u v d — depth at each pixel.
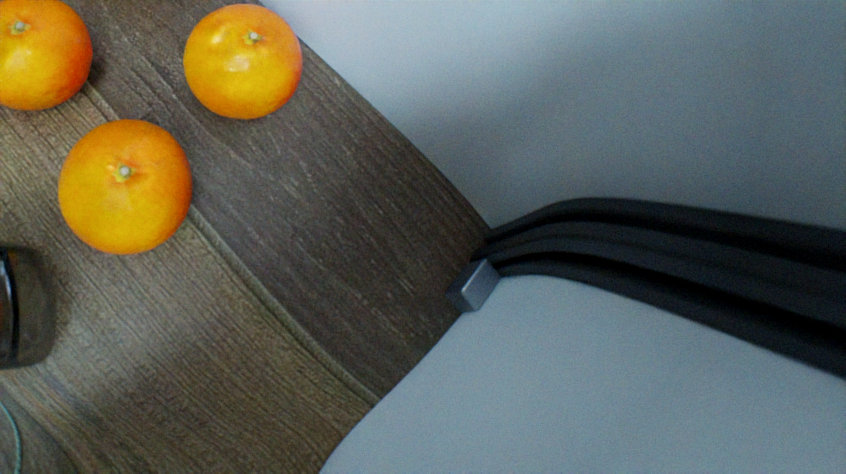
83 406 0.260
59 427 0.251
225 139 0.332
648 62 0.154
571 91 0.184
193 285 0.294
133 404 0.263
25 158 0.323
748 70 0.146
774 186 0.166
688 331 0.188
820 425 0.171
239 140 0.332
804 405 0.174
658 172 0.179
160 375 0.272
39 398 0.260
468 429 0.197
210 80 0.287
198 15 0.371
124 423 0.256
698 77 0.151
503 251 0.253
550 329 0.204
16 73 0.280
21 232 0.304
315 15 0.330
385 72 0.308
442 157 0.313
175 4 0.374
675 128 0.164
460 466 0.192
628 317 0.195
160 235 0.258
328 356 0.277
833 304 0.158
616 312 0.197
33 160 0.323
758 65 0.145
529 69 0.208
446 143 0.301
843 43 0.138
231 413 0.261
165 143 0.268
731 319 0.179
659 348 0.186
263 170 0.324
